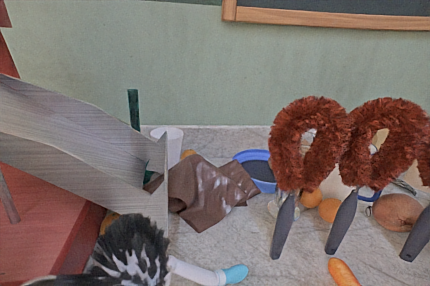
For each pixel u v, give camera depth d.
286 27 0.563
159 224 0.302
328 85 0.643
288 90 0.635
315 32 0.577
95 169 0.259
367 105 0.282
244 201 0.500
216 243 0.399
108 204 0.282
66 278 0.195
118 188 0.274
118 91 0.581
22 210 0.317
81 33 0.516
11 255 0.254
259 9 0.518
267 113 0.658
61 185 0.262
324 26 0.553
